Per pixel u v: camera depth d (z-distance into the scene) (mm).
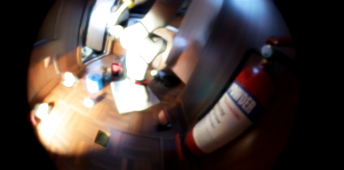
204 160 183
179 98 566
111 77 558
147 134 319
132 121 347
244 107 77
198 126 169
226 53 256
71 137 108
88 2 161
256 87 63
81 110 235
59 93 179
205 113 199
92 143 161
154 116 428
